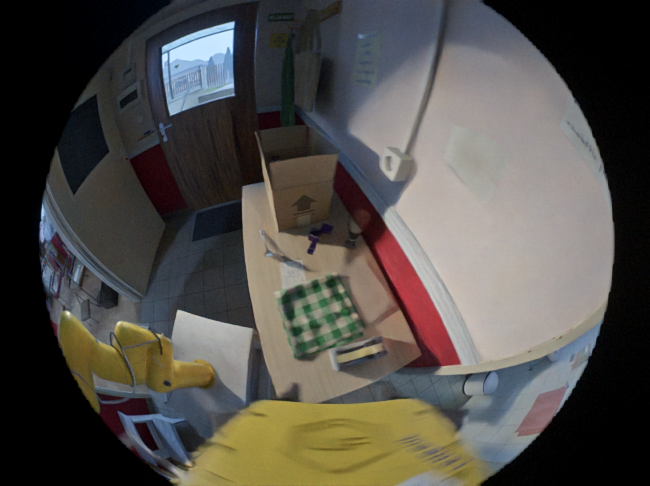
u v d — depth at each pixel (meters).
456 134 0.226
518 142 0.120
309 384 0.359
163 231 1.474
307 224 0.663
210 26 0.330
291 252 0.591
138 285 0.952
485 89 0.124
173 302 1.078
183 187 1.393
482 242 0.239
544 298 0.113
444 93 0.204
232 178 1.588
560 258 0.087
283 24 0.569
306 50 0.429
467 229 0.268
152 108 0.642
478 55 0.086
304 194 0.544
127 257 0.852
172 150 1.053
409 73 0.246
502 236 0.196
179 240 1.437
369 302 0.507
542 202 0.111
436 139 0.274
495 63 0.070
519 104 0.083
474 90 0.145
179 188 1.390
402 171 0.375
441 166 0.288
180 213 1.619
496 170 0.178
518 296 0.167
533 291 0.137
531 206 0.133
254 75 0.897
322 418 0.057
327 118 0.719
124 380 0.094
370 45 0.284
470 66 0.118
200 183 1.456
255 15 0.405
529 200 0.134
